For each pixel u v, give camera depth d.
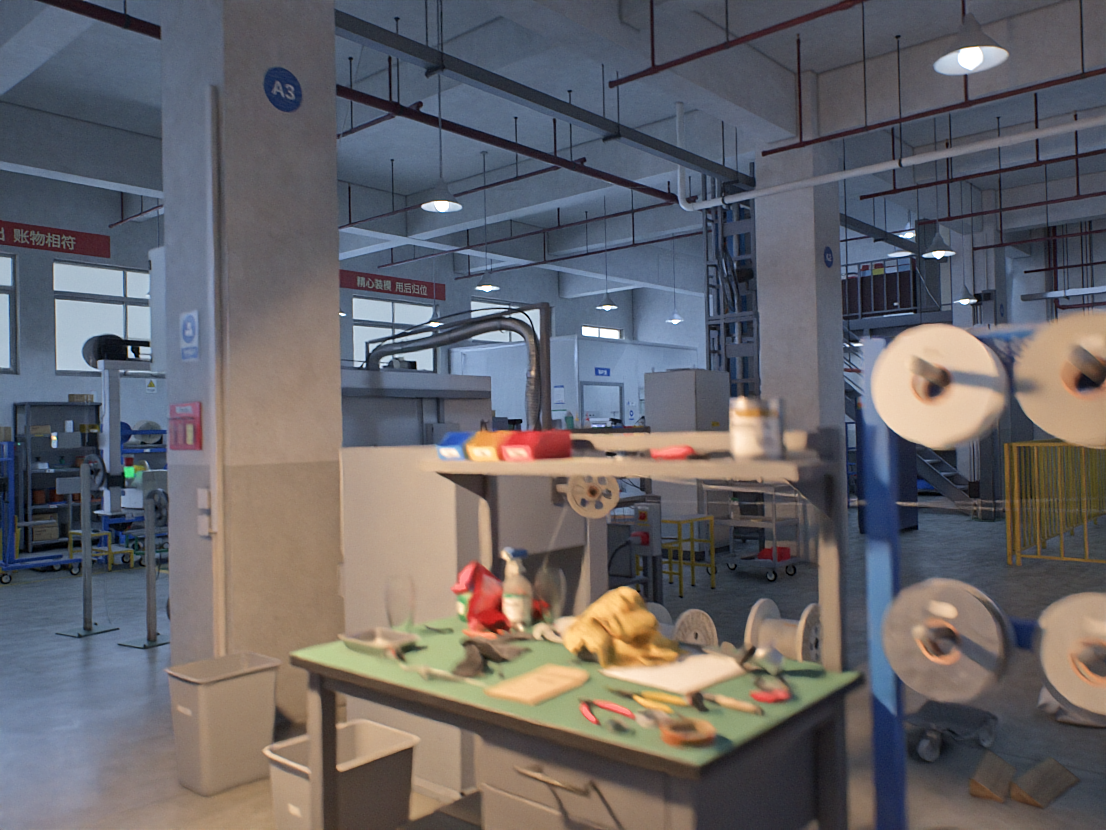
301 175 4.252
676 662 1.982
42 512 11.143
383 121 8.445
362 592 3.584
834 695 1.773
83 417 11.538
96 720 4.218
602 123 7.101
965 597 1.627
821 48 8.016
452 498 3.230
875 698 1.825
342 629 4.357
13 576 8.783
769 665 1.863
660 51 6.851
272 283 4.120
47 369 11.231
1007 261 15.375
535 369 5.925
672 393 8.943
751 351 9.344
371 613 3.546
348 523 3.645
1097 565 8.029
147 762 3.656
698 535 8.757
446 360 16.280
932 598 1.665
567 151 10.683
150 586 5.795
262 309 4.078
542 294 18.307
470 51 7.504
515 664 2.009
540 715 1.646
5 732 4.073
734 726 1.562
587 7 6.185
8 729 4.114
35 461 10.883
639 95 9.053
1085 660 1.405
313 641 4.233
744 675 1.880
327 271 4.348
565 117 6.814
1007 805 3.070
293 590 4.160
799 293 8.563
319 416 4.291
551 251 14.882
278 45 4.178
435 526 3.291
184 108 4.208
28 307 11.086
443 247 13.391
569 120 6.883
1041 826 2.906
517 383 15.173
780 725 1.601
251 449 4.018
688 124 9.559
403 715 3.416
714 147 9.348
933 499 15.210
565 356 14.462
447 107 9.271
